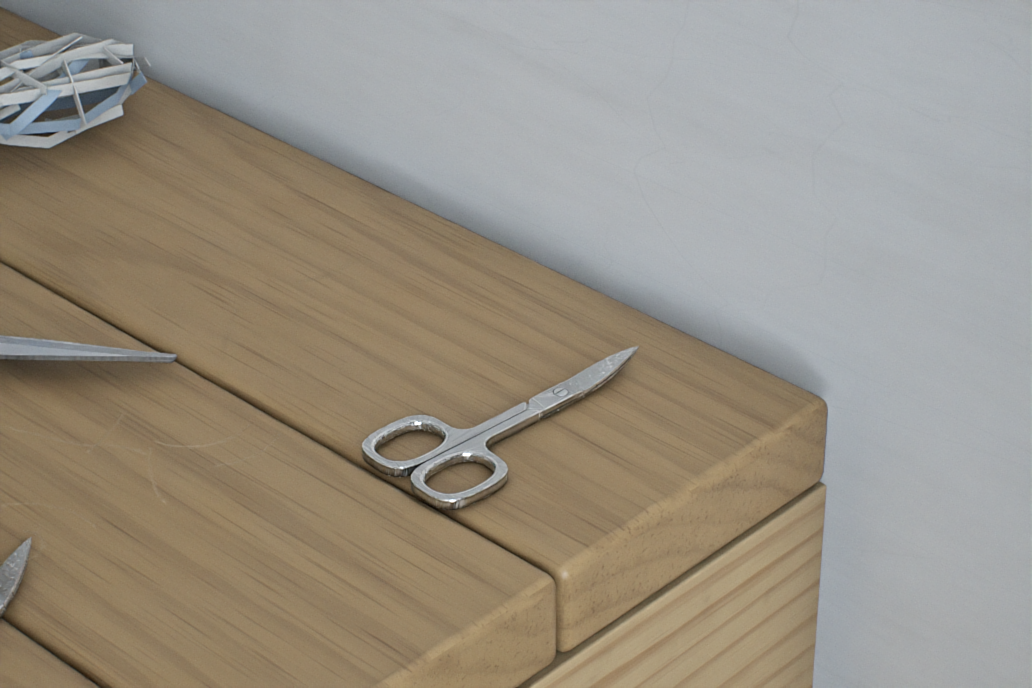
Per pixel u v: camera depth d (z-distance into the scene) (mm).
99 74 898
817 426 769
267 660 669
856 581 816
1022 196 708
